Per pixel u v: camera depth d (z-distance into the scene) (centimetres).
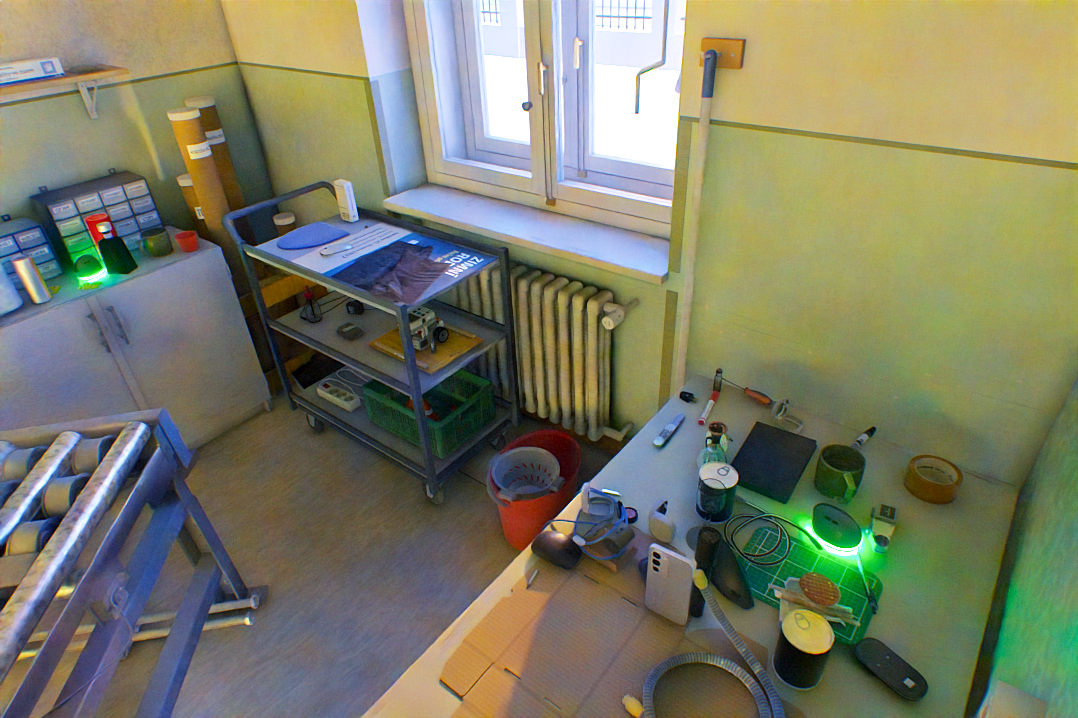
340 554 223.3
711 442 143.3
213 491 252.0
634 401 240.1
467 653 112.2
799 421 158.3
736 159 159.8
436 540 226.5
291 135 273.8
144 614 206.9
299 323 247.2
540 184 227.0
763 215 162.1
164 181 265.4
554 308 226.1
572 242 207.4
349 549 224.9
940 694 103.1
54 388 219.0
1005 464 153.5
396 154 247.5
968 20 120.6
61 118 232.1
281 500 246.2
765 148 154.2
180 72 257.6
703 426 160.0
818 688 104.7
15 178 227.1
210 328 255.9
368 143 244.8
